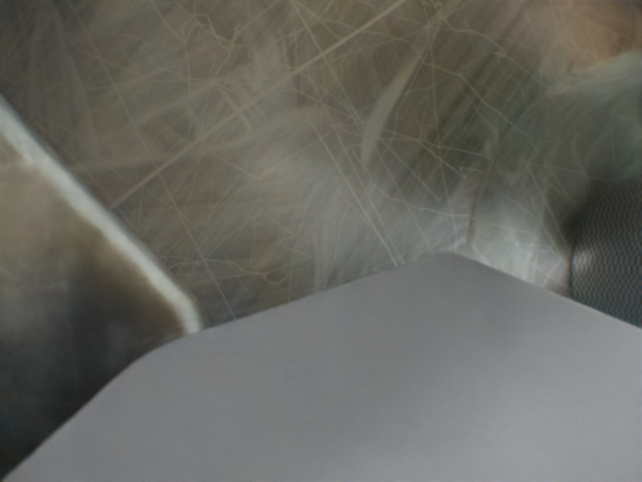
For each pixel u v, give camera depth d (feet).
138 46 0.605
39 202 0.339
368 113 0.654
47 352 0.340
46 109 0.587
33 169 0.339
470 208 0.678
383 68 0.658
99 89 0.597
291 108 0.637
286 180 0.636
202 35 0.618
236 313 0.625
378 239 0.656
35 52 0.584
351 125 0.650
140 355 0.350
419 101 0.666
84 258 0.344
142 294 0.351
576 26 0.708
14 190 0.336
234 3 0.625
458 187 0.675
